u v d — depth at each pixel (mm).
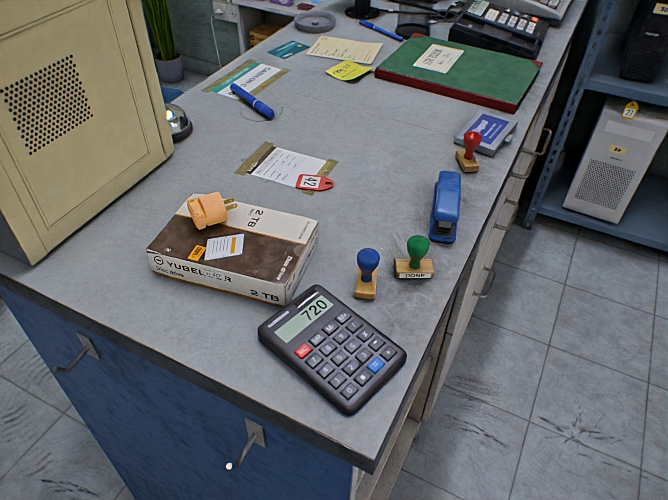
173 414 730
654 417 1518
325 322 597
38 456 1405
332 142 895
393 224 746
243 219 681
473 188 809
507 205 1361
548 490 1365
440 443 1451
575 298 1840
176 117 870
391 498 1343
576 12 1350
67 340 742
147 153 794
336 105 985
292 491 701
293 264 625
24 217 633
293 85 1039
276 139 898
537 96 1024
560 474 1395
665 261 1980
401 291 655
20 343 1664
